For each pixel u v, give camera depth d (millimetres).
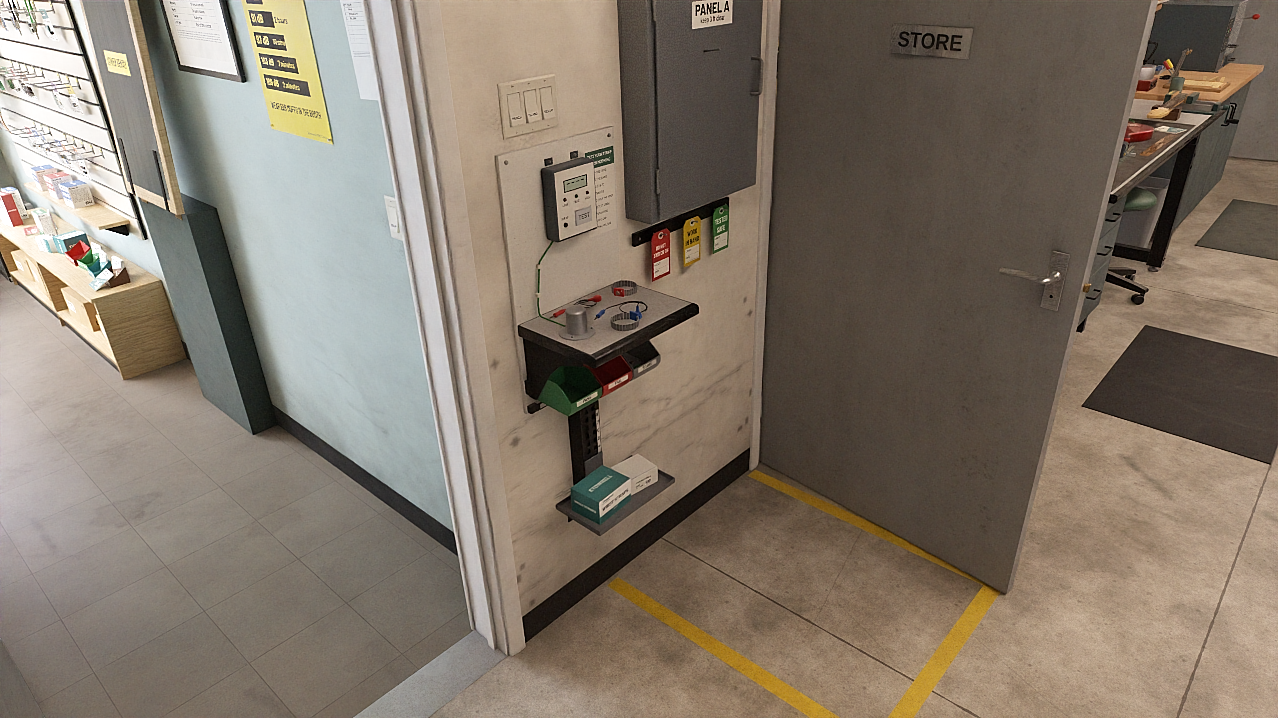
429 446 2499
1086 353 3761
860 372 2554
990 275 2118
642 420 2430
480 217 1754
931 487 2495
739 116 2171
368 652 2306
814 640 2297
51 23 3323
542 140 1819
